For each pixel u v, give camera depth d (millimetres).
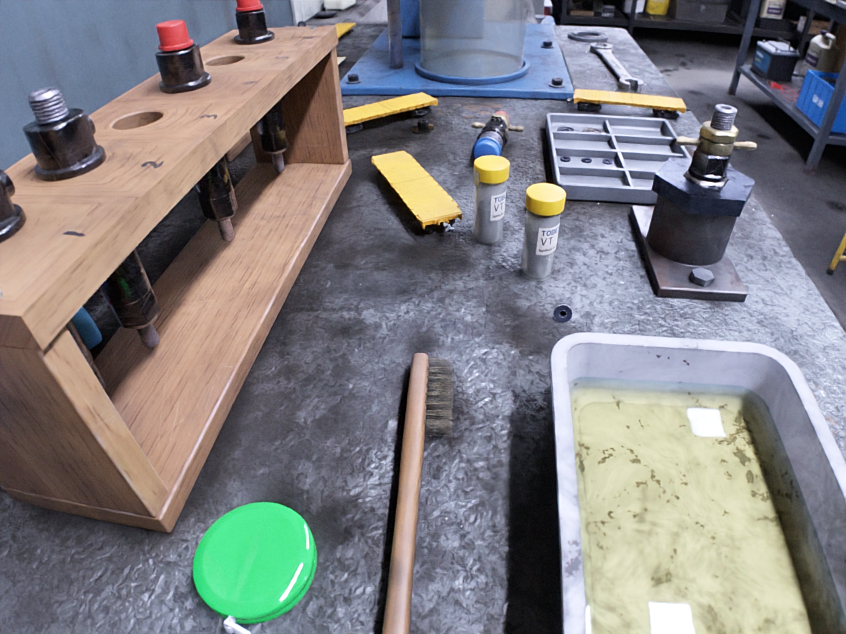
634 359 260
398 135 563
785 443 230
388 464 254
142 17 622
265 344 321
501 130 505
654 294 347
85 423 175
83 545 222
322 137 464
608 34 916
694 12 4301
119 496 209
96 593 205
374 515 234
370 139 557
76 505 224
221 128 251
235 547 209
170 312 325
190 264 364
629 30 4267
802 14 4726
